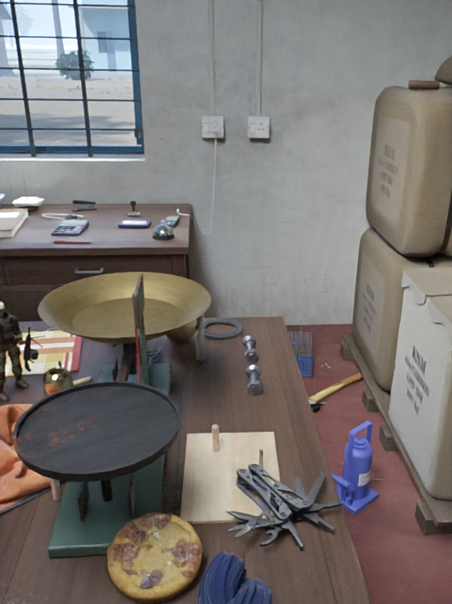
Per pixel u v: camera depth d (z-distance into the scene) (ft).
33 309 9.540
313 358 9.859
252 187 9.039
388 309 7.789
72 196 8.842
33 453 2.028
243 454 2.729
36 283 7.161
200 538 2.280
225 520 2.350
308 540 2.282
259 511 2.397
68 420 2.209
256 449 2.765
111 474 1.935
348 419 8.260
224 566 1.906
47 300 3.028
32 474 2.562
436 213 7.094
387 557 6.034
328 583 2.100
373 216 8.501
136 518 2.200
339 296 9.954
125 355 2.954
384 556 6.045
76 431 2.148
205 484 2.538
